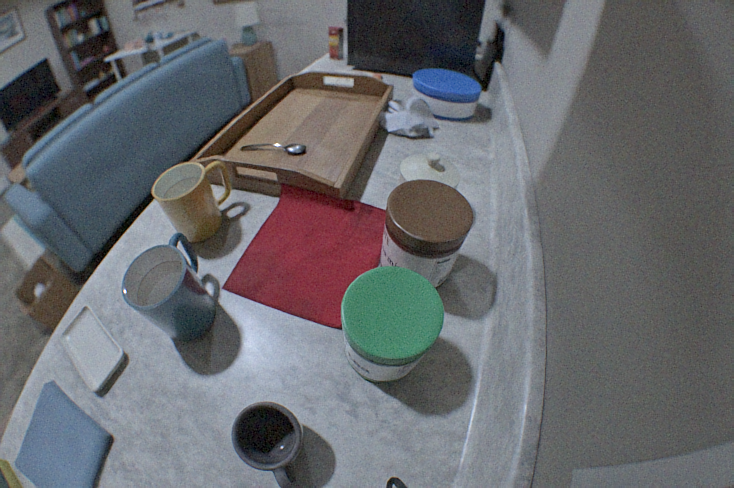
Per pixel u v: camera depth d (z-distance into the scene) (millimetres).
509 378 228
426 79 630
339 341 324
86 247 1252
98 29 2482
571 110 251
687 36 71
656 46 103
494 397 243
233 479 221
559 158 276
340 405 278
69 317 317
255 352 313
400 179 417
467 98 594
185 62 1555
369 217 441
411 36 708
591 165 203
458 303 352
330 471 234
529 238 290
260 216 445
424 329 230
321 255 397
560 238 245
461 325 333
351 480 228
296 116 630
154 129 1524
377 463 239
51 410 217
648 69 117
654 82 112
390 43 744
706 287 69
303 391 287
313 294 360
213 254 399
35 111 2225
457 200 311
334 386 291
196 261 357
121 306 339
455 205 306
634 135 140
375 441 254
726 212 61
